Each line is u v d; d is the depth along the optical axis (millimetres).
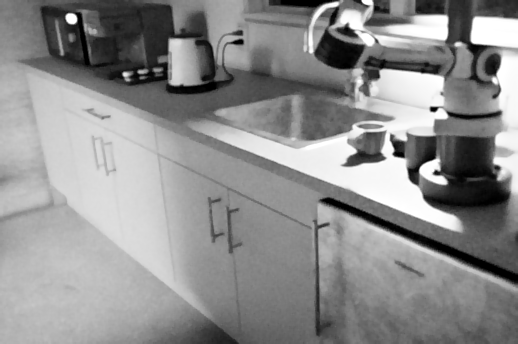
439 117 1171
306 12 2299
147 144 2191
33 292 2605
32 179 3406
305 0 8196
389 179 1345
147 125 2144
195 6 2783
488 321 1097
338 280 1427
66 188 3193
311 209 1503
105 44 2832
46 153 3312
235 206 1804
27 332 2331
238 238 1846
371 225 1281
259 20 2435
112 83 2472
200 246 2078
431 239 1198
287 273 1678
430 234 1150
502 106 1219
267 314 1836
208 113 1945
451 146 1197
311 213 1508
